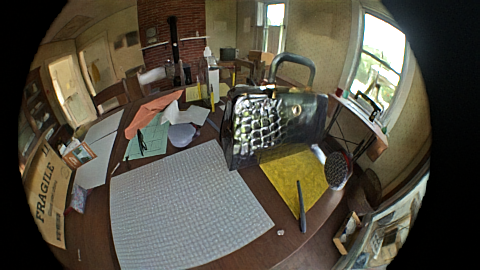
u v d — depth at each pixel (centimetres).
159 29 153.7
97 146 35.6
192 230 19.9
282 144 27.3
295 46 132.8
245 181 28.7
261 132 24.3
